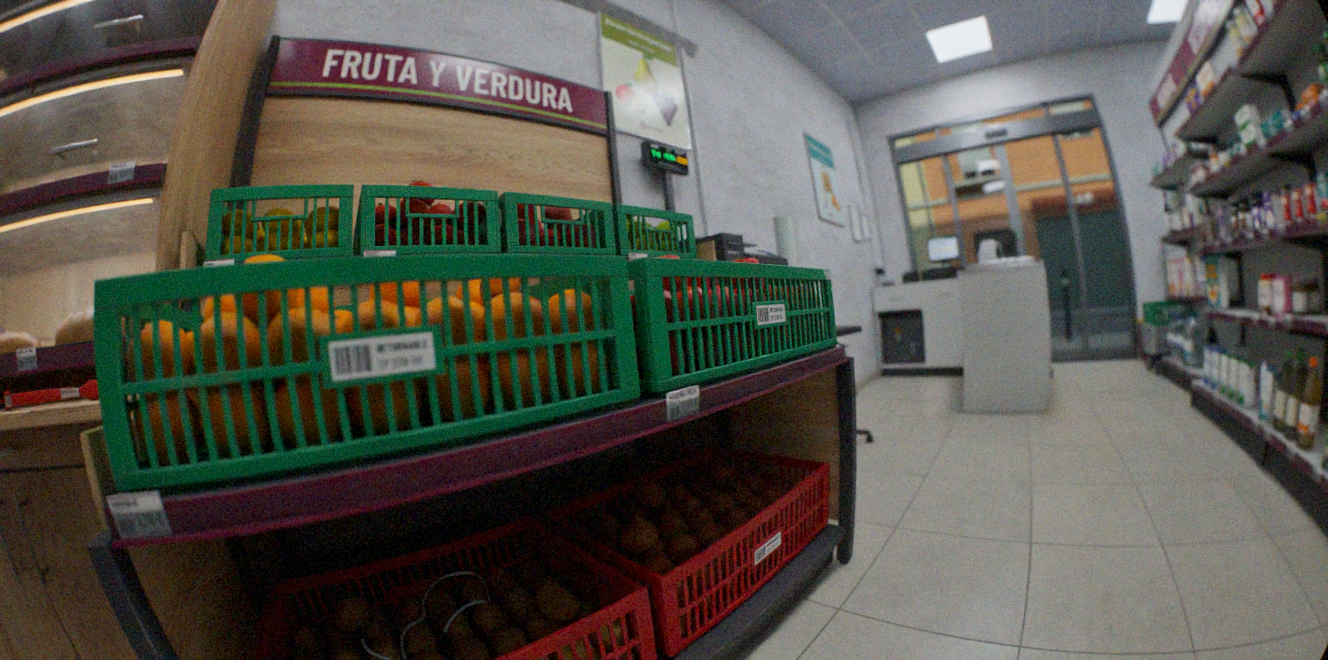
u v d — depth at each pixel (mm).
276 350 275
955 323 3015
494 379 404
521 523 834
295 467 263
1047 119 2368
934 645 573
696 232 1938
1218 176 513
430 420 482
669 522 877
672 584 598
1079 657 338
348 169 931
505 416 407
